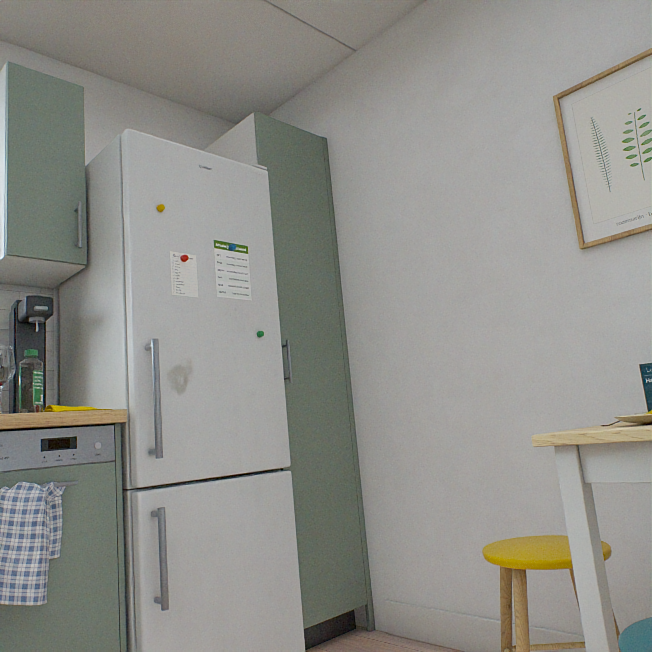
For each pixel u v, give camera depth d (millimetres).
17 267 2025
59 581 1604
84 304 2108
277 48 2580
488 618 2007
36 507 1534
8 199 1930
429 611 2169
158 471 1782
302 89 2902
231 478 1965
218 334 2029
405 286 2361
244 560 1927
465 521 2098
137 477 1740
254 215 2249
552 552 1447
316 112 2821
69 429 1700
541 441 1168
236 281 2127
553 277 1916
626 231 1741
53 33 2363
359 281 2548
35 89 2066
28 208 1969
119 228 1932
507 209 2052
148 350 1828
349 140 2645
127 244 1881
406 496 2295
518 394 1980
